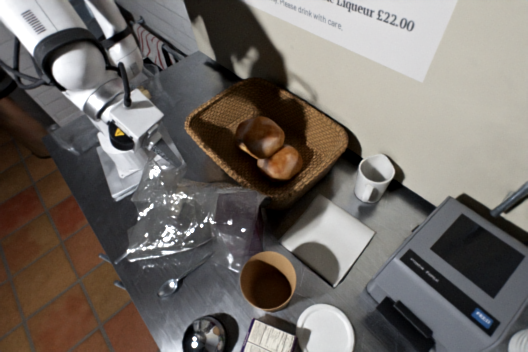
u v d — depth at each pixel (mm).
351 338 500
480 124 426
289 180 700
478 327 372
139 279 606
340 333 510
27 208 1875
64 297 1516
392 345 494
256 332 500
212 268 603
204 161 771
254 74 838
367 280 558
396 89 500
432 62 424
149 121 407
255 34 715
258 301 556
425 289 409
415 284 418
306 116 716
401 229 609
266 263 545
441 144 498
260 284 574
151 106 409
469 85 404
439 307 401
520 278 397
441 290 399
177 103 919
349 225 603
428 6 381
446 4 364
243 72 882
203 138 767
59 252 1669
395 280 444
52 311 1481
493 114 403
